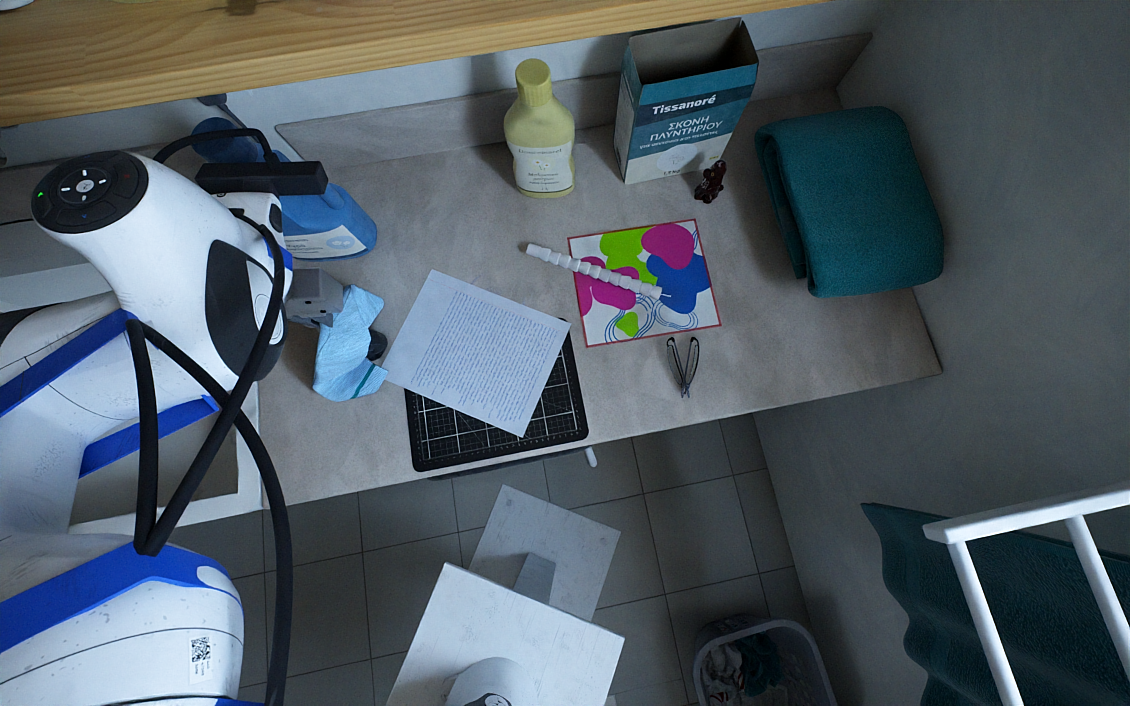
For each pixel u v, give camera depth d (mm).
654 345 798
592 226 849
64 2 414
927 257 718
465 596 778
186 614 203
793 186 726
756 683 1456
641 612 1513
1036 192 597
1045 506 351
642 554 1554
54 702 162
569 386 778
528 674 751
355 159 855
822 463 1251
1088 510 348
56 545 206
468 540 1559
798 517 1457
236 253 349
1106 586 342
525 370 783
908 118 770
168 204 310
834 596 1322
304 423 761
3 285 838
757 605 1522
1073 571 449
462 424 761
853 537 1168
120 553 200
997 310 679
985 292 692
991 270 677
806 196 725
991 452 733
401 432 760
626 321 804
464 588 781
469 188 864
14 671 164
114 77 396
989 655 335
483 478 1606
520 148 716
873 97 837
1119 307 533
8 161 725
